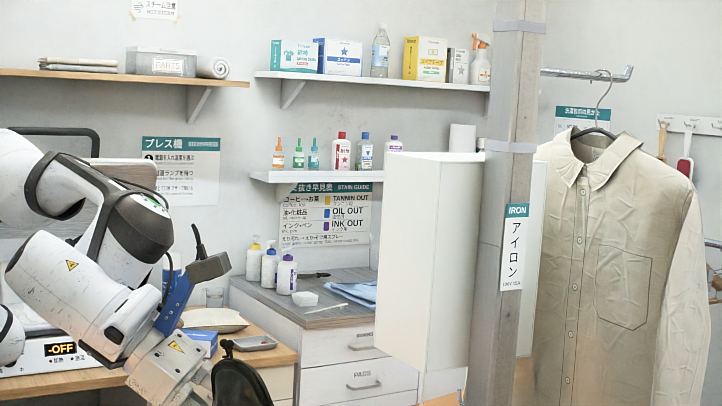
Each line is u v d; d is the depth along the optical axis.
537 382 1.597
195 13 2.732
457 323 1.417
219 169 2.860
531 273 1.492
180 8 2.703
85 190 1.063
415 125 3.269
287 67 2.786
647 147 2.975
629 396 1.395
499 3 1.350
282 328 2.562
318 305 2.599
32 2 2.459
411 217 1.418
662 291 1.358
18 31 2.450
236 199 2.910
